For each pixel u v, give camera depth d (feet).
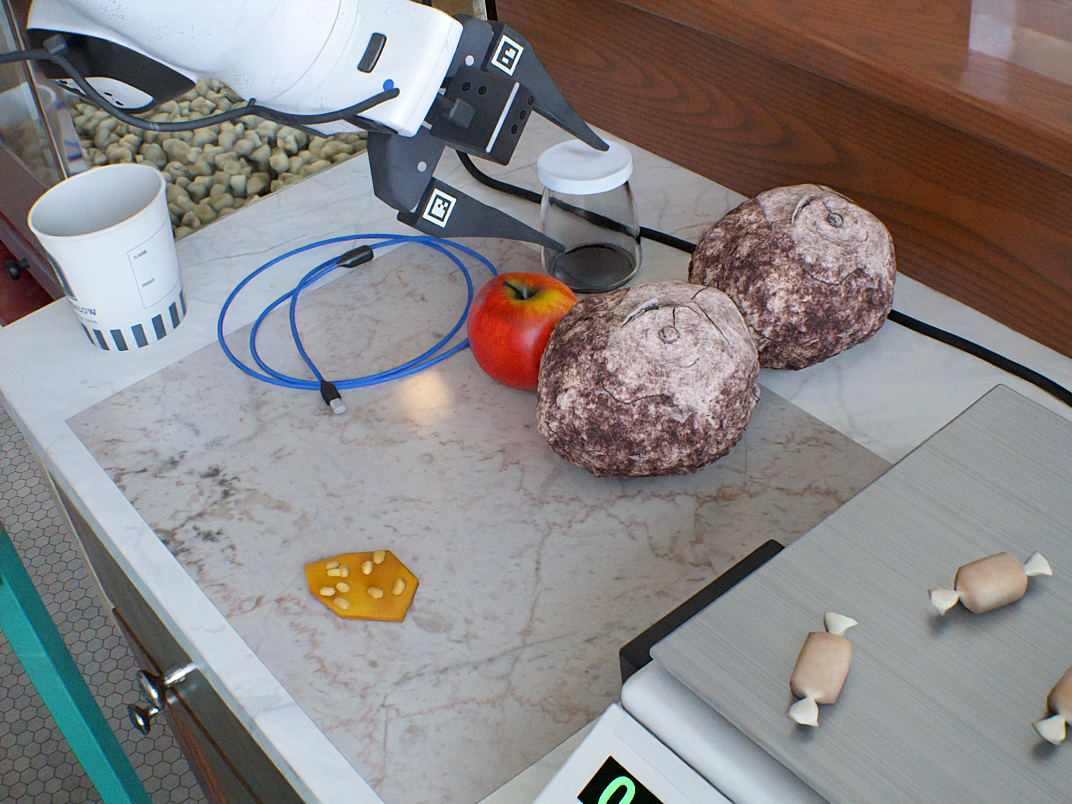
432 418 2.585
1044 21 2.522
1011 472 1.844
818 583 1.725
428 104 2.075
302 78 2.090
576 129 2.672
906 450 2.371
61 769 5.682
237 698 2.096
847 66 2.495
